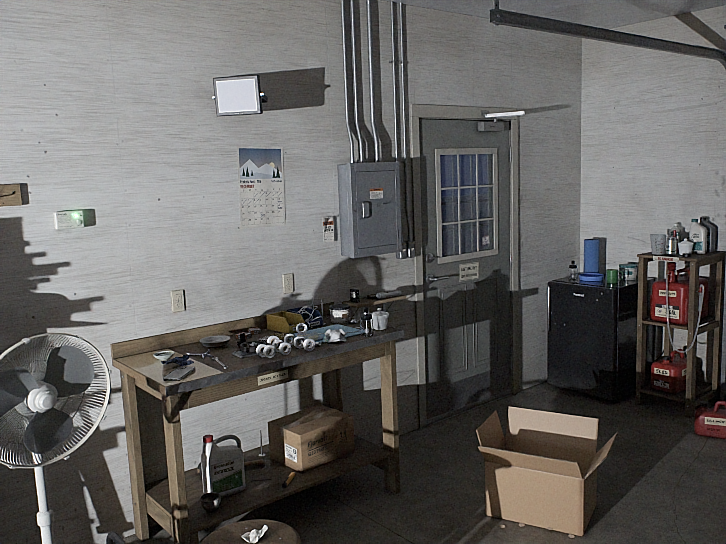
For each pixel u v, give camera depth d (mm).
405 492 3644
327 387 4009
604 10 4504
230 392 2928
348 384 4110
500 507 3325
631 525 3227
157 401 3338
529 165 5037
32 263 2918
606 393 4818
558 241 5357
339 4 3816
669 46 3855
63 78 2930
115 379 3195
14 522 2966
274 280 3707
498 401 4994
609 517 3307
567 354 5033
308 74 3726
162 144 3237
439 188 4447
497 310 4949
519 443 3573
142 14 3121
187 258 3371
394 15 4079
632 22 4931
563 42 5165
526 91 4936
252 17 3479
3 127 2800
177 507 2835
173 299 3336
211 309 3480
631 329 4877
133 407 3160
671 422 4469
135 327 3233
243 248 3567
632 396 4990
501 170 4841
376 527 3298
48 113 2905
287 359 3057
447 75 4409
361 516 3408
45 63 2879
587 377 4923
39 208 2916
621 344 4807
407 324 4382
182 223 3337
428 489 3668
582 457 3419
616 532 3171
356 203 3856
